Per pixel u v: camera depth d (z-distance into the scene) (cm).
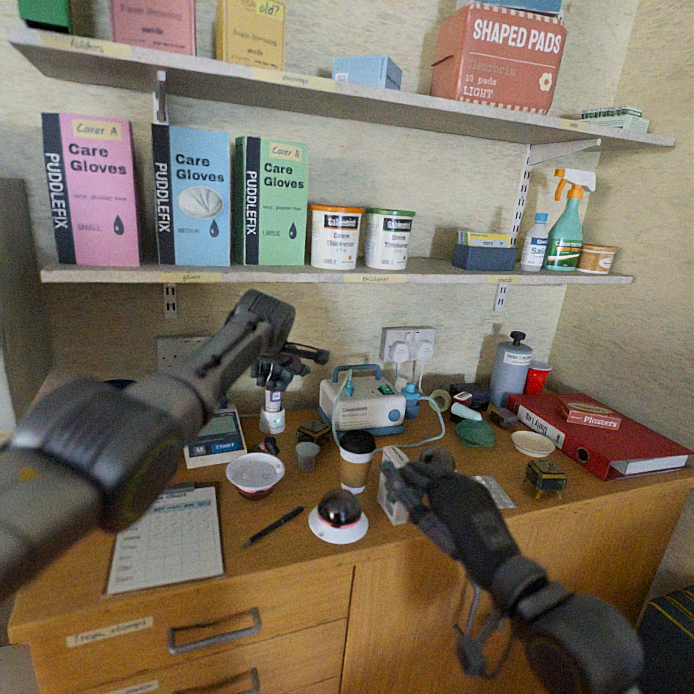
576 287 128.4
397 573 76.5
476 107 78.7
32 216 81.7
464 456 97.2
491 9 79.0
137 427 34.5
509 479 90.2
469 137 105.1
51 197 66.6
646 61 106.8
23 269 76.3
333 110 85.0
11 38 55.3
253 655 71.5
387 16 90.1
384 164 100.4
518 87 84.6
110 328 92.8
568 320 131.5
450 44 83.9
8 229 69.8
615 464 96.3
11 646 97.9
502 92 84.2
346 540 70.6
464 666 39.3
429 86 97.8
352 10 87.6
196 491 79.2
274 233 81.9
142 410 36.9
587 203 123.5
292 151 78.4
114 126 65.6
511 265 99.6
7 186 70.5
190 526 71.0
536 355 137.1
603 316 121.0
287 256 84.5
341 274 81.0
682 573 105.6
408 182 103.8
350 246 83.5
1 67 73.2
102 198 68.4
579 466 96.8
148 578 61.2
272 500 79.0
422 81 96.9
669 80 102.3
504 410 113.7
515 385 119.2
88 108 79.0
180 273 71.6
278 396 98.3
